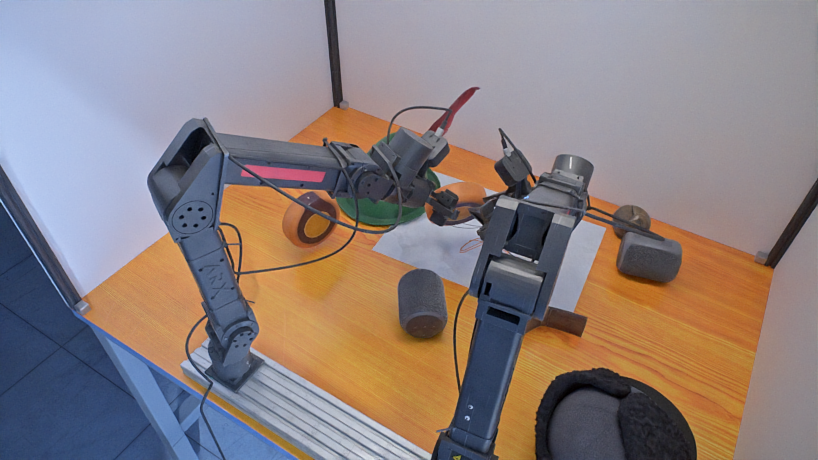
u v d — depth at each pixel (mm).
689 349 1049
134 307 1097
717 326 1087
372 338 1055
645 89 1130
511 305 625
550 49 1185
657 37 1060
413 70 1404
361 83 1521
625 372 1013
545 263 613
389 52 1410
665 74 1093
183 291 1126
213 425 1685
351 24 1420
